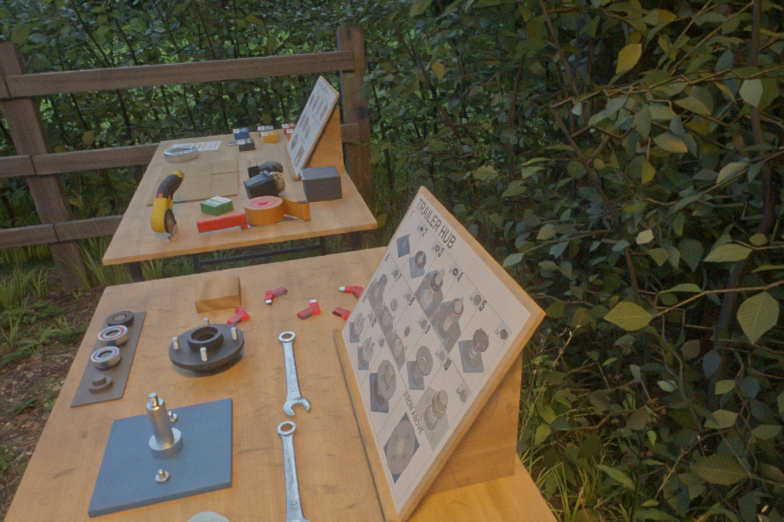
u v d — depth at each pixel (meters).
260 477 0.781
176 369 1.014
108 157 2.685
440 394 0.704
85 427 0.888
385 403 0.817
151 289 1.292
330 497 0.745
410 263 0.910
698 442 1.269
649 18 1.405
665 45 1.539
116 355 1.014
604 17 1.544
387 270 0.979
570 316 1.617
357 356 0.959
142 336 1.117
